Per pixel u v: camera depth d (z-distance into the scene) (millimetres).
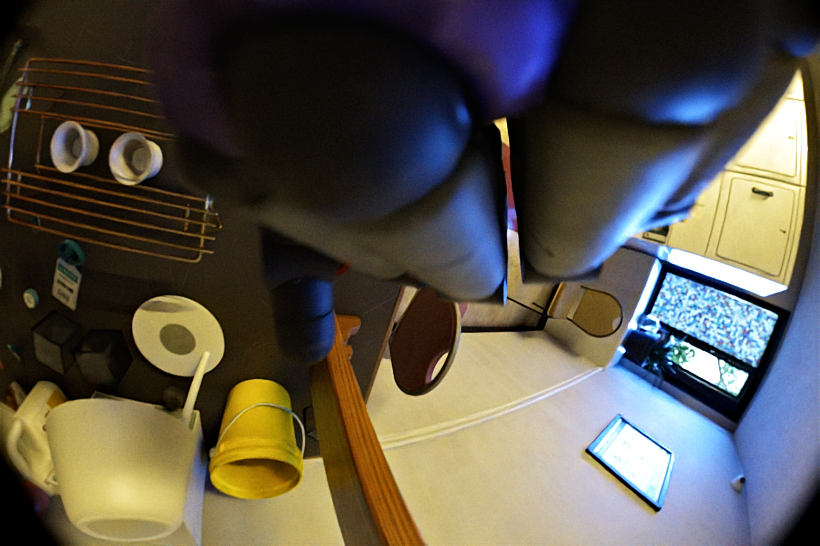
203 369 336
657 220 55
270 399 417
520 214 61
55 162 141
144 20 182
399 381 863
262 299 419
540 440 957
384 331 575
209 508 329
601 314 1850
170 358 337
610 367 2070
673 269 1994
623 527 475
